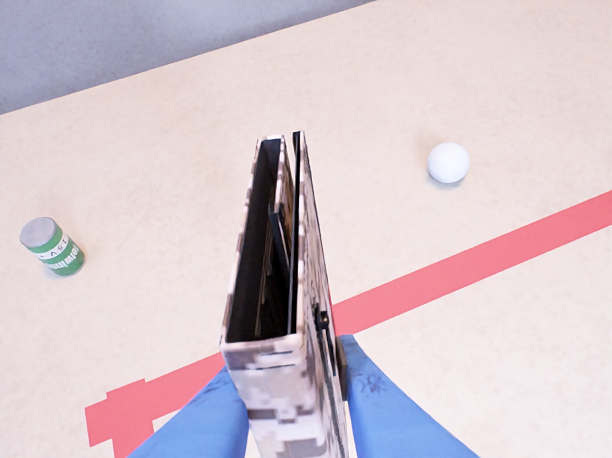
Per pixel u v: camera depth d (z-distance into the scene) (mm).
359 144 546
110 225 508
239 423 82
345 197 506
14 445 393
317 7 934
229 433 77
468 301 433
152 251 487
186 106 601
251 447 379
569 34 623
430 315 428
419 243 470
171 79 631
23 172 559
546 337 410
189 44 888
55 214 522
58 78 842
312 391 89
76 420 401
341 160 535
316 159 538
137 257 484
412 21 662
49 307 460
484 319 423
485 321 422
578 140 526
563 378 391
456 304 432
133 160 557
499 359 403
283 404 90
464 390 391
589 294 429
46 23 765
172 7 823
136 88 626
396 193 505
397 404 86
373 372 100
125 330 441
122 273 475
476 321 422
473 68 601
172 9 826
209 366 417
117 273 475
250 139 562
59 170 557
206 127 578
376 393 90
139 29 830
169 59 896
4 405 412
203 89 616
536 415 378
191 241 490
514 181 502
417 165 523
